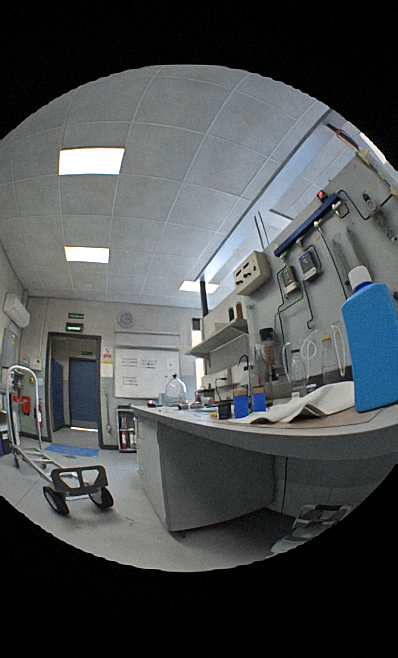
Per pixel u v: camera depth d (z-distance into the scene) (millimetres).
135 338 4006
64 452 2469
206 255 3020
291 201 1994
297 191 1835
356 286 207
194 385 4140
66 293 3740
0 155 760
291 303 926
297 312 886
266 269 1076
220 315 2053
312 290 802
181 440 969
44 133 886
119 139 1268
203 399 1533
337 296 673
